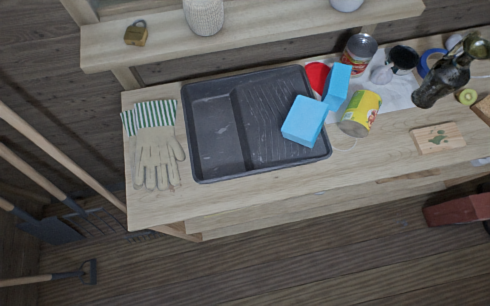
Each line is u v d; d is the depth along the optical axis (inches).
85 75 30.33
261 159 26.85
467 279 55.74
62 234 56.24
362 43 28.93
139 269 57.51
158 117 29.07
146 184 26.73
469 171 43.53
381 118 29.58
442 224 55.05
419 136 28.08
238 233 59.69
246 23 22.33
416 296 54.83
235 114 29.61
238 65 34.00
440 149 27.54
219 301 55.12
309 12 22.62
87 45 21.82
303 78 29.01
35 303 55.18
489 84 30.85
